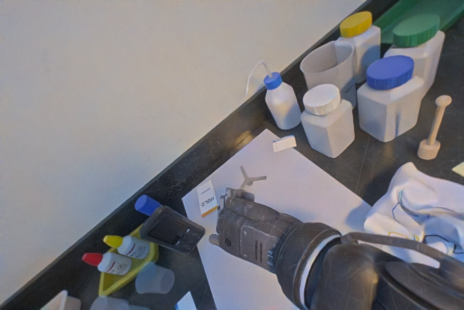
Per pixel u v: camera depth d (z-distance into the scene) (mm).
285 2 399
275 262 152
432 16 278
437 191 255
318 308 116
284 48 451
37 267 490
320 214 313
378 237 117
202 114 454
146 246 448
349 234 135
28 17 270
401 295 88
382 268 112
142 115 401
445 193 249
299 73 481
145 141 432
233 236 191
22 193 386
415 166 285
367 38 371
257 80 466
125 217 496
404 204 248
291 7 409
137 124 406
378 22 470
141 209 424
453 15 366
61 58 306
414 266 102
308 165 376
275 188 383
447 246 199
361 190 304
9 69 289
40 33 283
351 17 383
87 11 291
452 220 201
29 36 280
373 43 381
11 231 416
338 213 300
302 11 423
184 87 406
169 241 349
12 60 286
